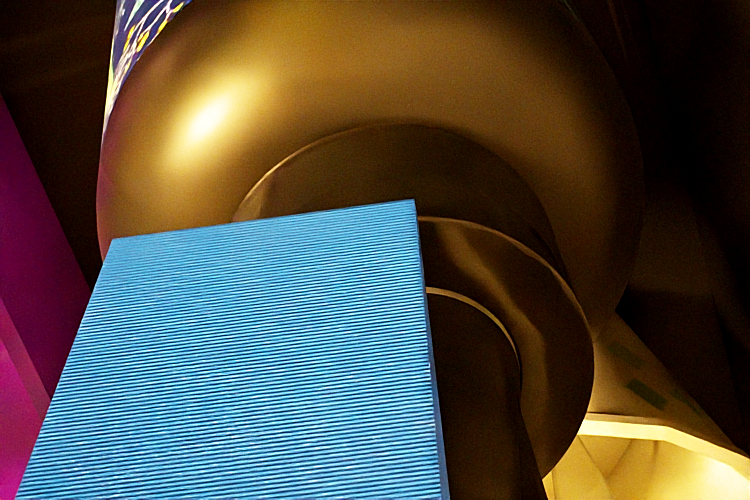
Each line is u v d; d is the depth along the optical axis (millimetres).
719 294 230
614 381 195
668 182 232
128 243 110
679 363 245
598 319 141
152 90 131
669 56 210
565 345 118
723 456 183
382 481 82
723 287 225
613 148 134
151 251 108
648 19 218
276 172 125
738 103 174
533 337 117
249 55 128
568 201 133
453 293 116
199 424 89
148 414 91
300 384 91
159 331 99
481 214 115
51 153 222
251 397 91
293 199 120
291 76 127
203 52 129
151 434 89
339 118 127
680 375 246
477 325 114
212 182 129
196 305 101
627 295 239
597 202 134
